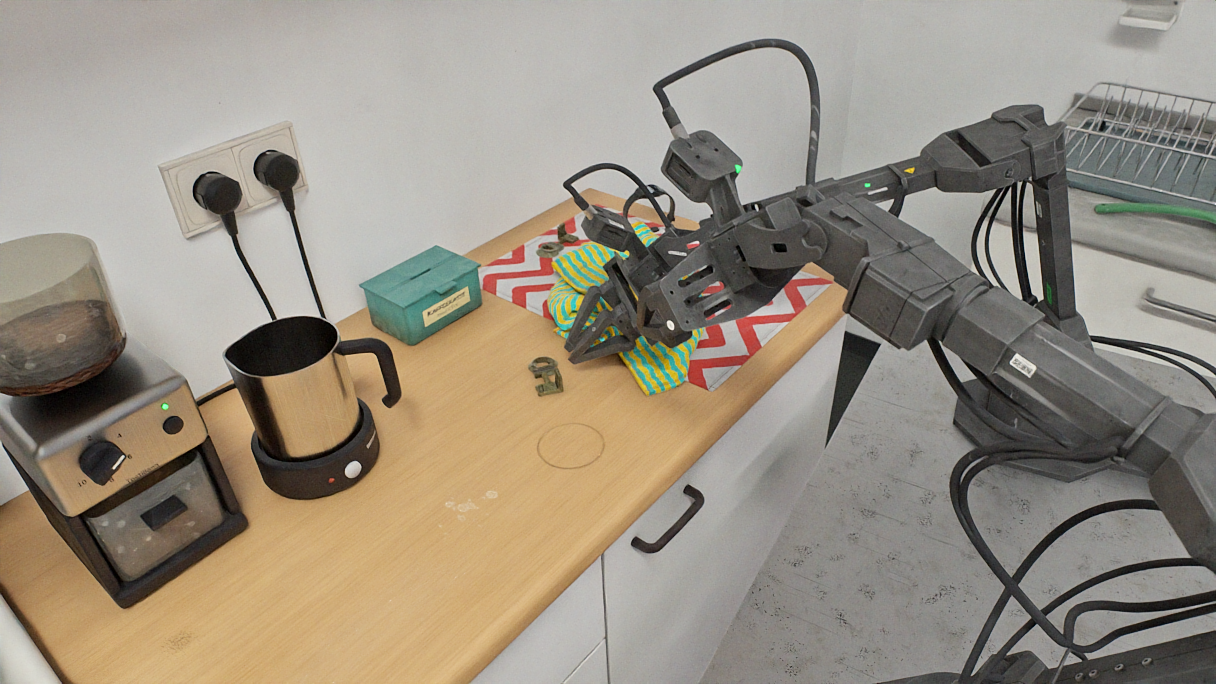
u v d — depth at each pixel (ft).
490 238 3.998
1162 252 4.094
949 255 1.639
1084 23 5.499
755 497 3.630
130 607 2.251
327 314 3.382
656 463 2.669
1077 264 4.468
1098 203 4.469
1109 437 1.399
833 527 3.071
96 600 2.273
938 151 2.782
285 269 3.148
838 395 7.538
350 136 3.168
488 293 3.584
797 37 5.748
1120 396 1.412
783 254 1.807
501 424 2.855
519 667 2.455
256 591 2.288
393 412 2.928
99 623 2.208
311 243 3.200
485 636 2.154
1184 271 4.129
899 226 1.703
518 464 2.686
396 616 2.207
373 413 2.927
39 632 2.187
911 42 6.320
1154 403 1.405
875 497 3.189
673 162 1.985
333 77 3.019
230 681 2.054
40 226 2.414
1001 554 2.933
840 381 7.708
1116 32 5.401
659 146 4.869
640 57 4.425
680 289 1.963
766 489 3.712
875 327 1.610
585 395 2.973
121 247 2.627
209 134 2.727
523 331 3.329
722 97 5.236
